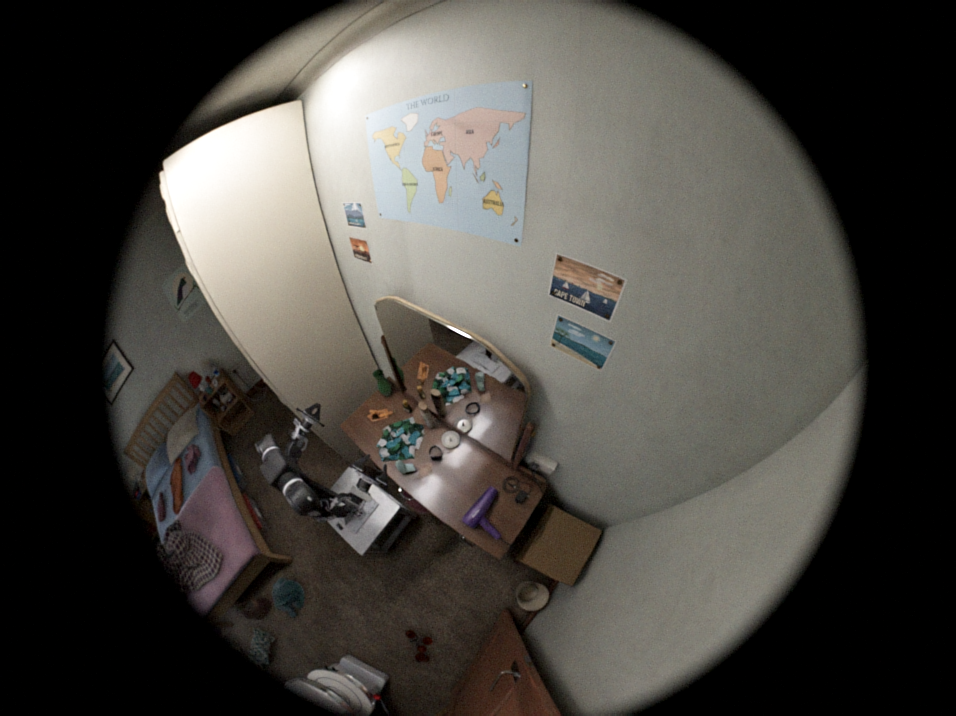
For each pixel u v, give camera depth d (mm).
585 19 98
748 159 131
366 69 299
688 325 366
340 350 1299
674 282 342
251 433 1900
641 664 209
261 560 896
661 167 239
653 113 184
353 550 1371
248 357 813
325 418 1376
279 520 1394
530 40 170
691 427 480
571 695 240
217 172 343
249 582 763
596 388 613
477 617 1109
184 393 1331
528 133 315
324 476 1745
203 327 1429
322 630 831
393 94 348
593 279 441
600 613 590
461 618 1099
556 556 1043
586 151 291
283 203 664
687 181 226
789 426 265
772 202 140
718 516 421
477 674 623
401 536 1499
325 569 1215
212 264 510
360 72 309
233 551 731
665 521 689
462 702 412
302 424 971
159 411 985
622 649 320
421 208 563
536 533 1139
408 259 730
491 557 1427
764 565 152
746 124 93
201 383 1535
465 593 1237
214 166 317
